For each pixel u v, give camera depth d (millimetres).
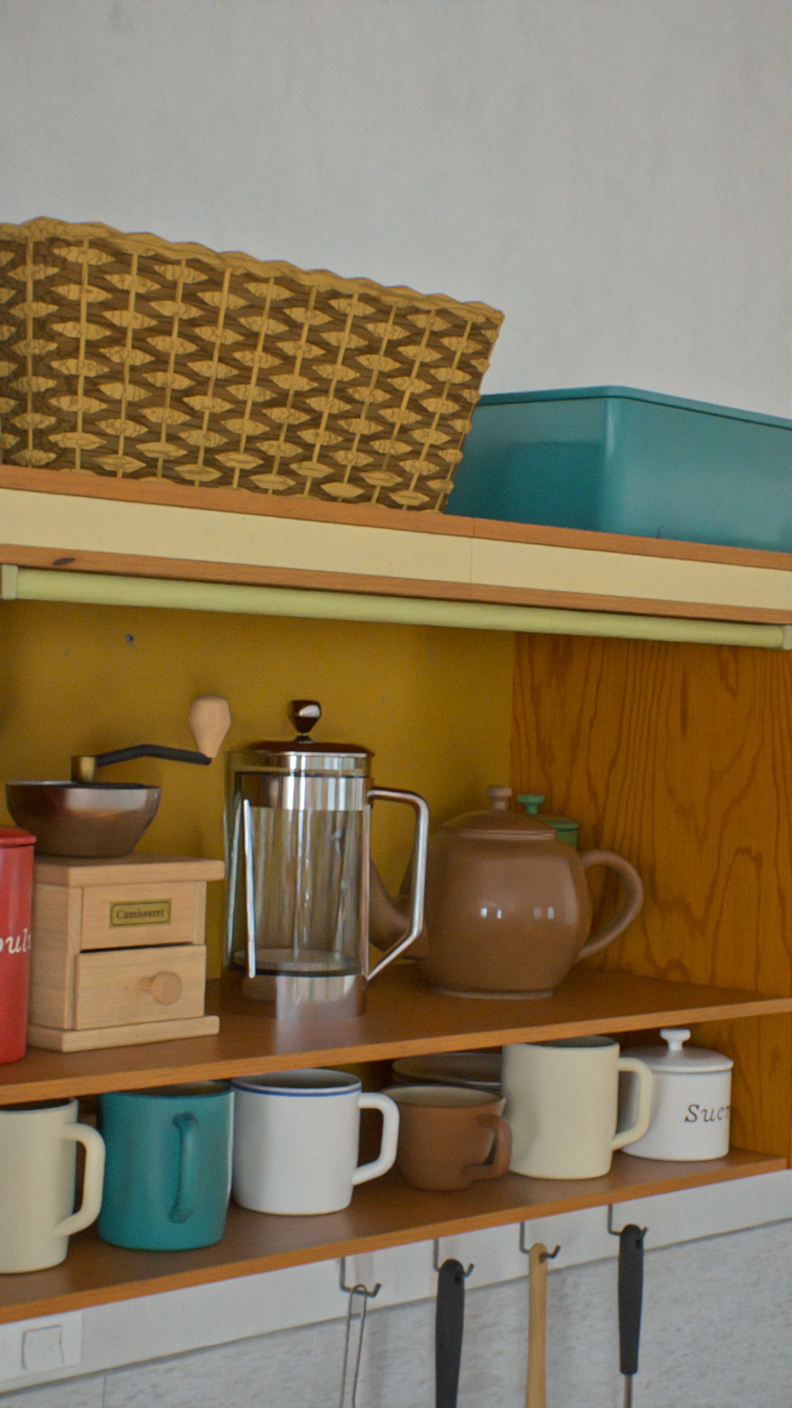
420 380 1502
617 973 1847
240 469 1414
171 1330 1716
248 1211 1490
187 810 1700
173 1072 1322
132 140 1659
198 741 1513
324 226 1790
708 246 2120
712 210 2123
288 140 1762
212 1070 1342
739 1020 1770
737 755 1777
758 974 1759
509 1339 1956
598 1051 1623
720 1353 2160
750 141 2159
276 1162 1476
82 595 1278
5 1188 1304
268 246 1751
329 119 1791
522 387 1952
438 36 1870
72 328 1310
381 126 1829
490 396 1717
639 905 1750
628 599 1589
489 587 1492
